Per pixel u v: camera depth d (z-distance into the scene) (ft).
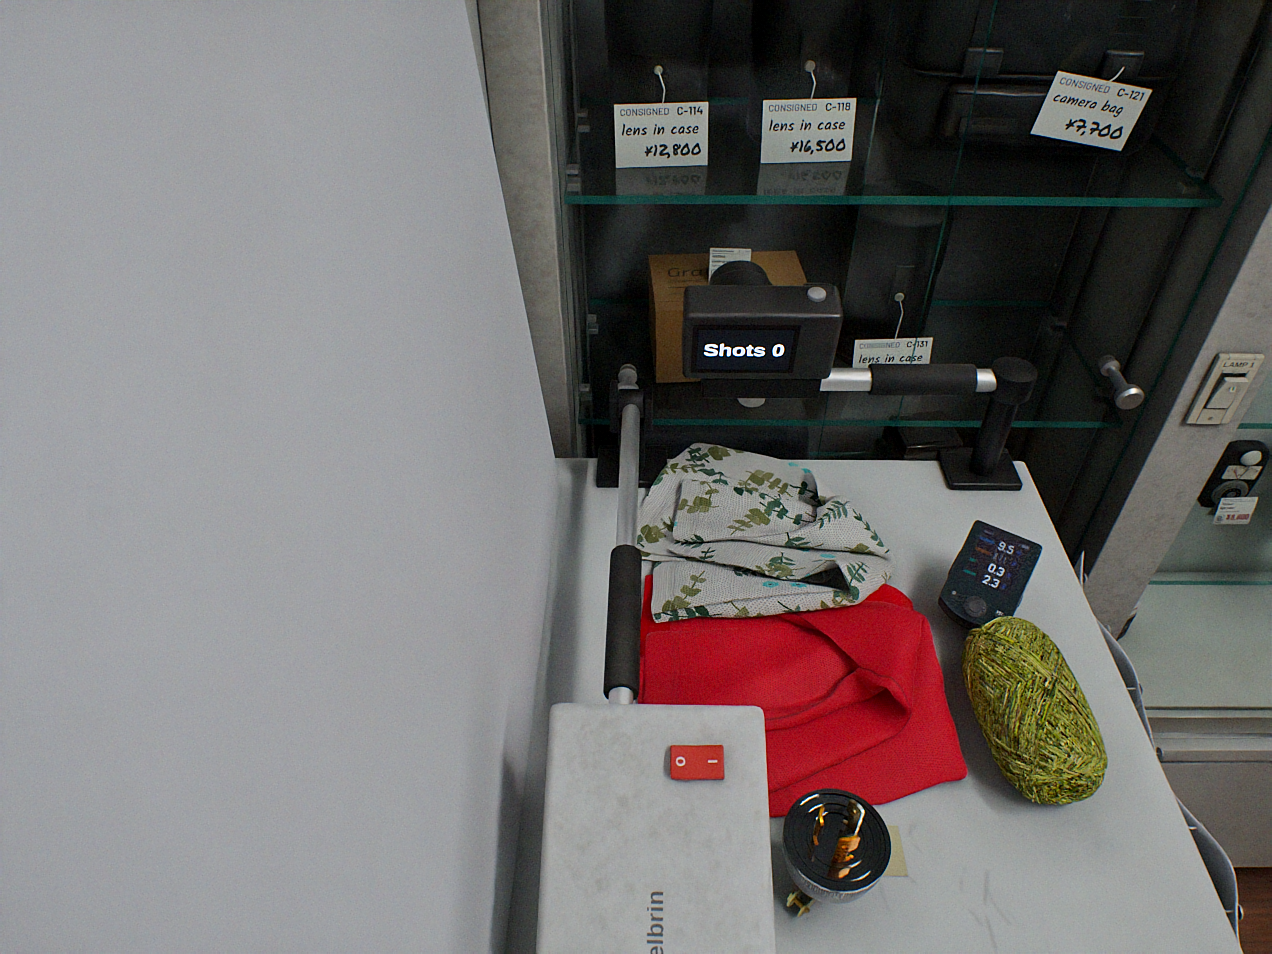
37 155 0.530
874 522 2.340
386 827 1.038
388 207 1.165
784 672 1.876
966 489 2.417
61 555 0.534
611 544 2.294
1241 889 4.997
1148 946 1.548
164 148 0.664
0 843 0.473
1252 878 5.041
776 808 1.746
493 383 1.720
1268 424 3.058
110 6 0.605
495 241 1.804
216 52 0.745
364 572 1.017
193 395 0.688
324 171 0.962
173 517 0.653
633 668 1.687
